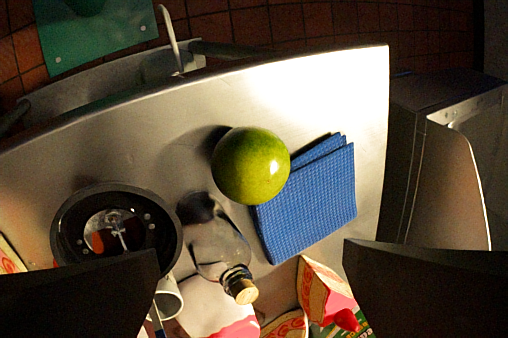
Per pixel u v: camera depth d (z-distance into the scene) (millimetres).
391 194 495
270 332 361
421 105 404
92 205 157
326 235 320
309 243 313
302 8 1122
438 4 1461
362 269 78
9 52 691
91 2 530
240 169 193
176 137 215
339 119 278
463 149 328
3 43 663
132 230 206
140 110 195
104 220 186
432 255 53
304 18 1147
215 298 258
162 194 229
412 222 463
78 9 558
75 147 182
